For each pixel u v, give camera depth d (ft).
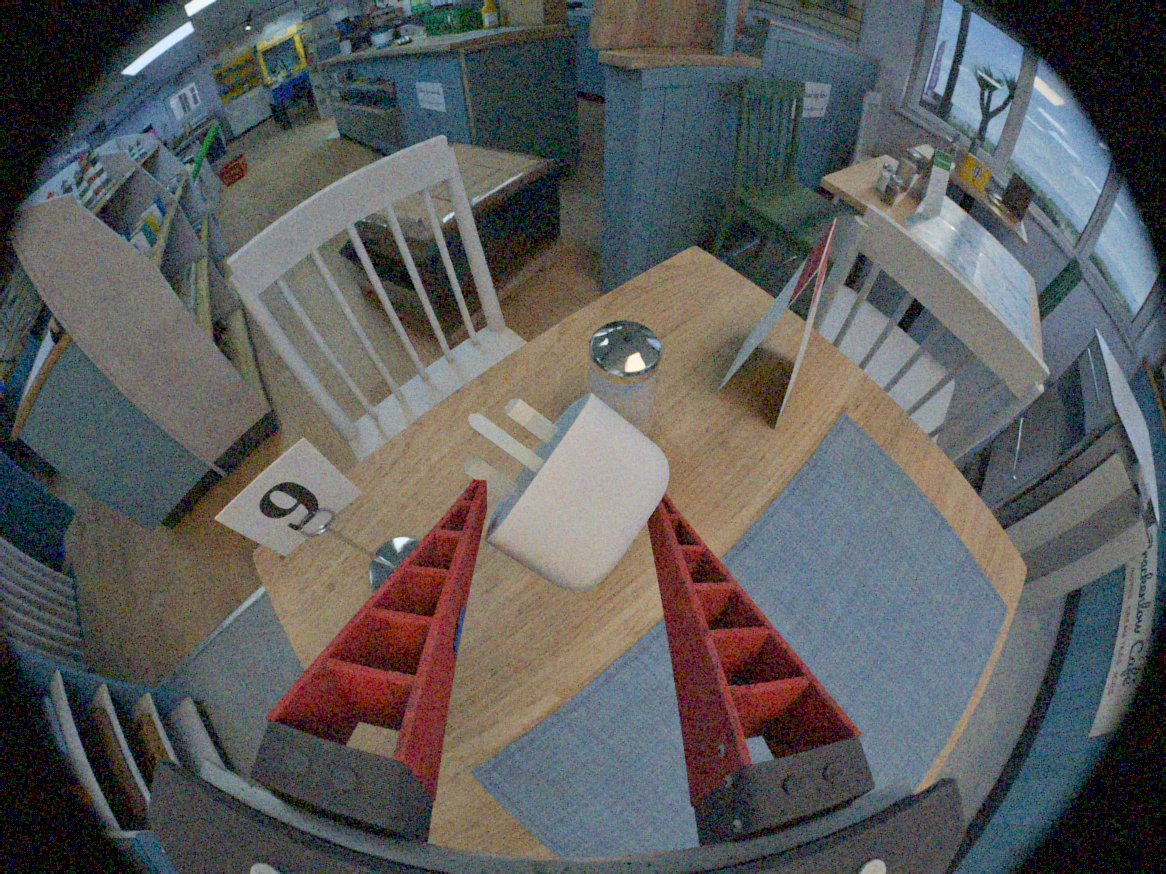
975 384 4.519
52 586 1.973
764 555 1.176
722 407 1.418
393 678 0.201
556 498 0.346
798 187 3.999
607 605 1.131
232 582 3.397
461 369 2.680
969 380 4.549
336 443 4.158
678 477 1.303
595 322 1.600
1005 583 1.033
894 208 2.301
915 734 0.839
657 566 0.391
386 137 6.769
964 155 3.193
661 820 0.825
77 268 1.172
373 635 0.253
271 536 0.662
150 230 2.140
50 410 1.435
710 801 0.184
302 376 1.949
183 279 3.443
